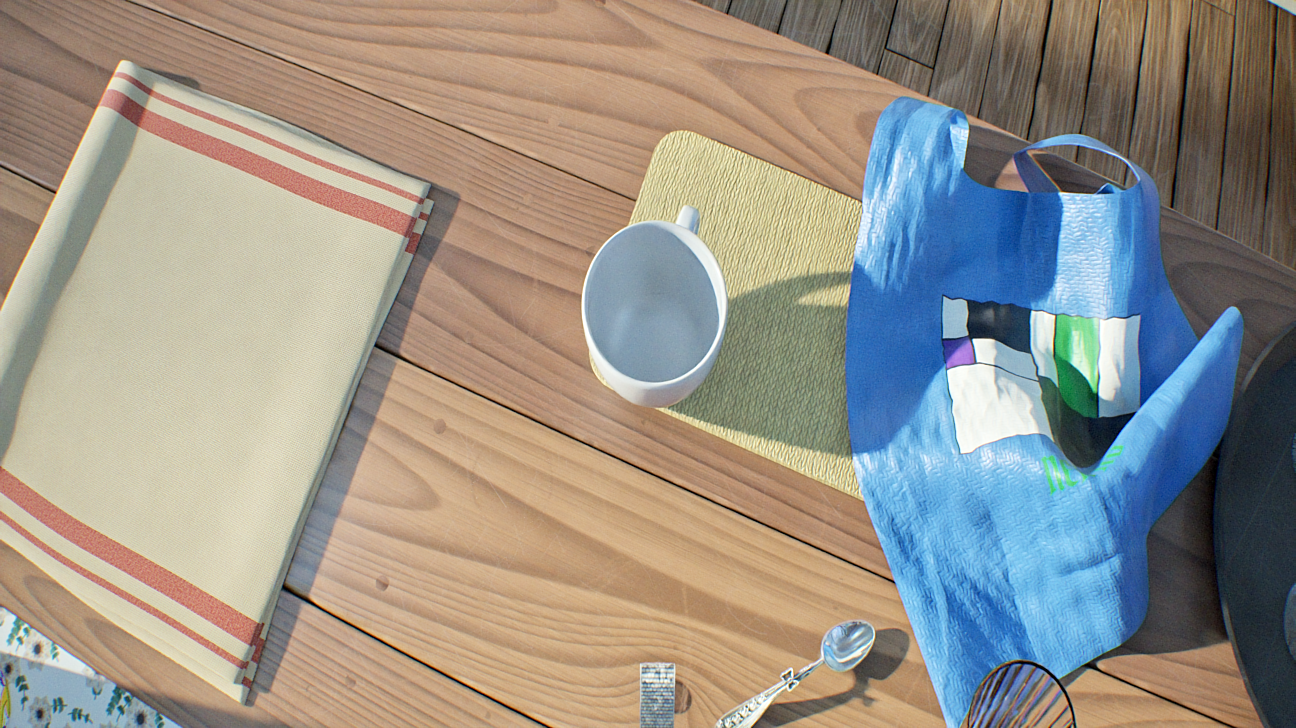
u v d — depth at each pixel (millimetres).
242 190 1056
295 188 1054
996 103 2005
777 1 2075
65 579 936
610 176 1062
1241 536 938
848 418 975
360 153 1074
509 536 957
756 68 1097
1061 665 911
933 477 929
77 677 917
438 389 999
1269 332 1005
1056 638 919
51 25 1136
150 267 1033
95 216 1051
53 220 1044
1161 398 890
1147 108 2003
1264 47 2051
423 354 1009
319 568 949
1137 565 888
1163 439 875
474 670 922
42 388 996
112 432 982
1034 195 1017
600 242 1041
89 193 1054
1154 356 988
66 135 1090
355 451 982
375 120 1085
